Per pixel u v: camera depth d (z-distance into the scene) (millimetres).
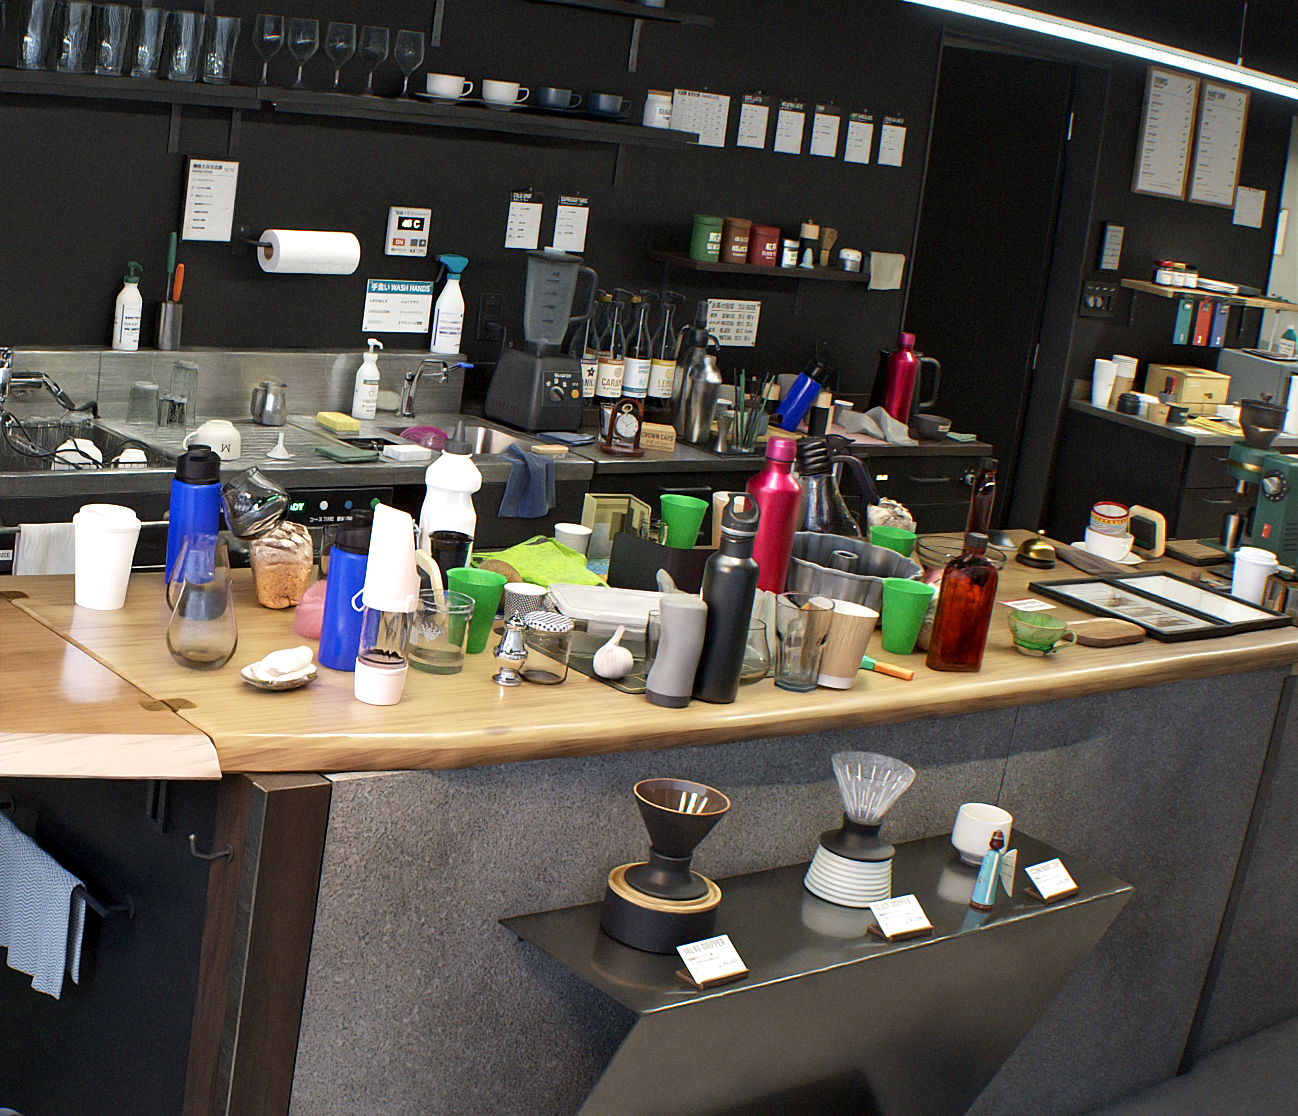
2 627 2783
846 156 5830
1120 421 6507
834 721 2833
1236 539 4383
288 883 2482
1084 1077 3626
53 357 4673
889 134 5897
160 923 2690
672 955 2619
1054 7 6135
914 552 3825
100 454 4361
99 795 2816
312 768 2492
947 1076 3116
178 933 2650
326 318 5094
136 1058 2769
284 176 4916
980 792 3160
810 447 3512
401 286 5171
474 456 4764
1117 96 6415
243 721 2514
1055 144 6533
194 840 2468
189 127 4751
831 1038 2776
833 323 5997
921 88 5919
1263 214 7054
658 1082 2604
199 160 4773
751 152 5641
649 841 2789
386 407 5174
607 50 5287
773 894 2845
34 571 4118
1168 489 6354
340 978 2576
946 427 5720
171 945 2668
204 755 2443
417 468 4605
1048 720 3204
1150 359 6892
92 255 4725
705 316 5264
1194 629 3406
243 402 4961
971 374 6941
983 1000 2966
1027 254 6683
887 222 5998
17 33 4469
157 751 2431
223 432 4435
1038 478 6765
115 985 2809
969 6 3103
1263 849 3810
